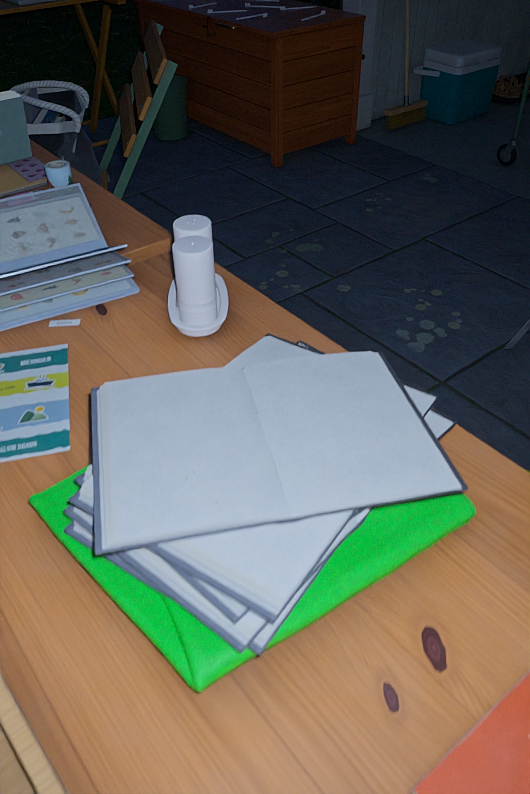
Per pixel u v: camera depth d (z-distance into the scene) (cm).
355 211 269.5
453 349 196.0
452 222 260.7
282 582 41.8
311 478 47.8
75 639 46.9
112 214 100.7
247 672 44.9
